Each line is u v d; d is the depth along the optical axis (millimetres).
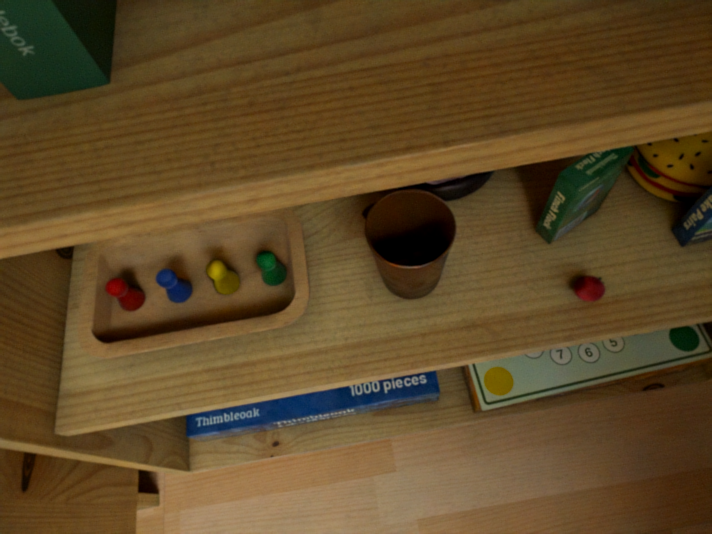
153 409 436
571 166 399
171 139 184
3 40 175
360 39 198
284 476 753
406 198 417
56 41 179
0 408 381
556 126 173
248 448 699
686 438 732
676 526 687
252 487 750
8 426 386
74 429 435
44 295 456
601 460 729
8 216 175
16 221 174
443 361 434
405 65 191
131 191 175
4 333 399
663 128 182
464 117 178
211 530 730
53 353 453
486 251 475
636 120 175
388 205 417
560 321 441
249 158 178
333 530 717
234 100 190
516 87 182
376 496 732
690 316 434
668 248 462
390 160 173
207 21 210
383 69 191
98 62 192
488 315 448
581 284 430
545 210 444
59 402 446
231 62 198
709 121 182
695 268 452
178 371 449
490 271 466
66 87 196
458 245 480
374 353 442
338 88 188
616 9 194
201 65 199
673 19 190
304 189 180
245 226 480
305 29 203
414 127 178
